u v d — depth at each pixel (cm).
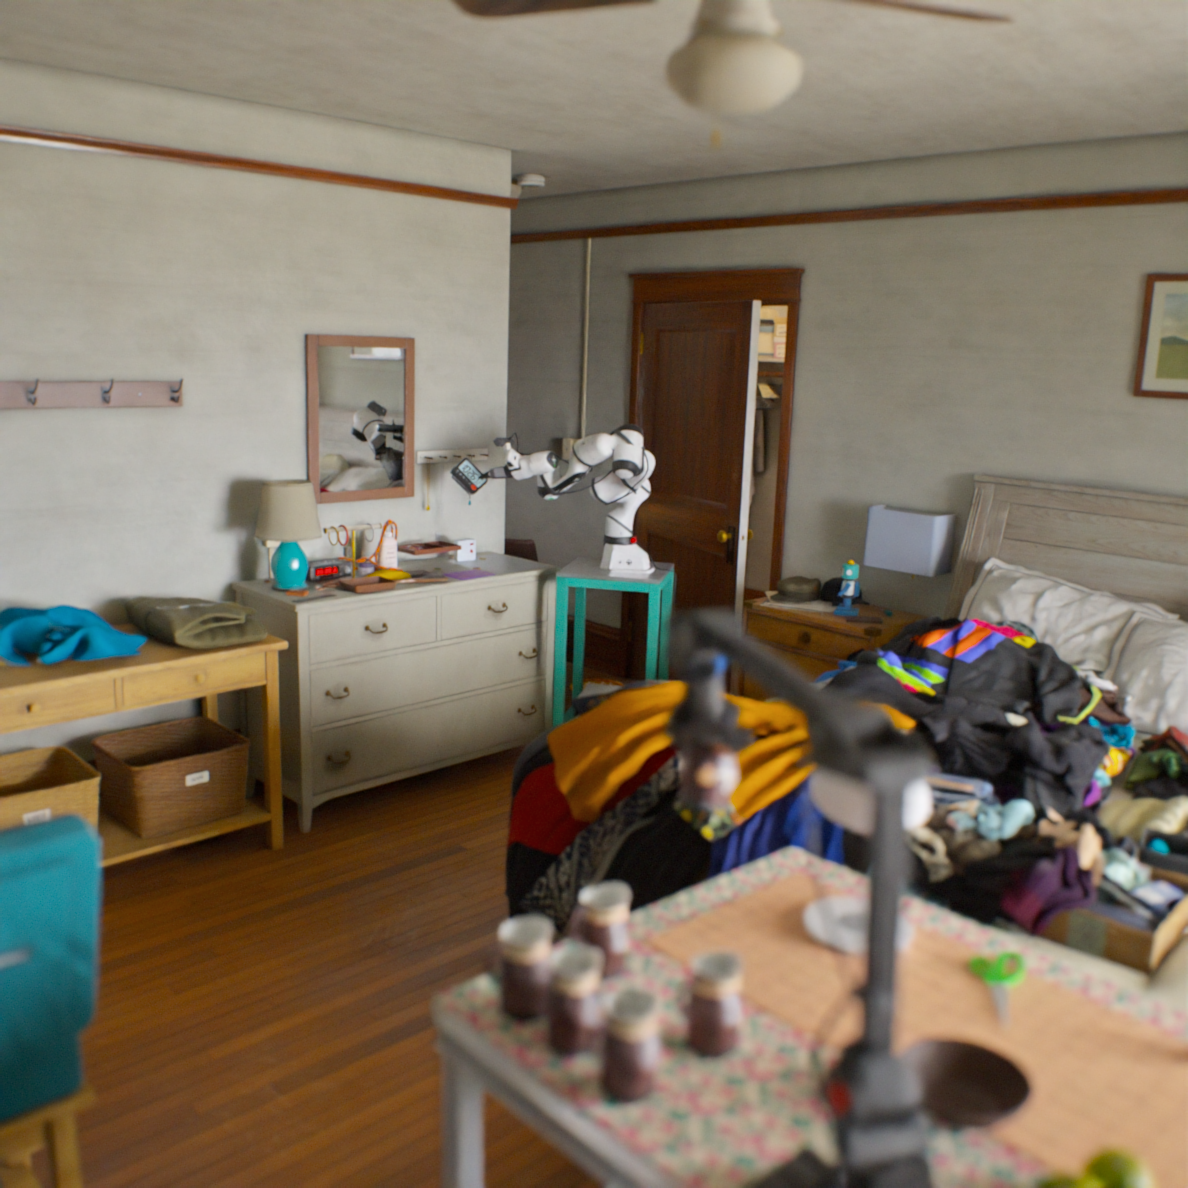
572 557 644.3
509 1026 165.6
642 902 269.0
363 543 466.5
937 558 465.7
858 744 121.5
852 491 505.9
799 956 187.3
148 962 321.1
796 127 414.7
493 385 499.6
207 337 404.6
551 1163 246.7
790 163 491.6
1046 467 440.6
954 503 470.8
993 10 267.2
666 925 196.9
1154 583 403.8
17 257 355.6
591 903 176.2
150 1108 259.0
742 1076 155.6
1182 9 258.4
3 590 370.4
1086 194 413.6
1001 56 307.0
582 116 409.2
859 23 283.0
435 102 393.0
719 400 534.2
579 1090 151.5
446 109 404.1
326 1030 292.6
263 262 414.4
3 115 345.3
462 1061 162.6
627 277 587.5
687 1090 152.2
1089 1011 173.0
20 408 362.7
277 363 425.5
